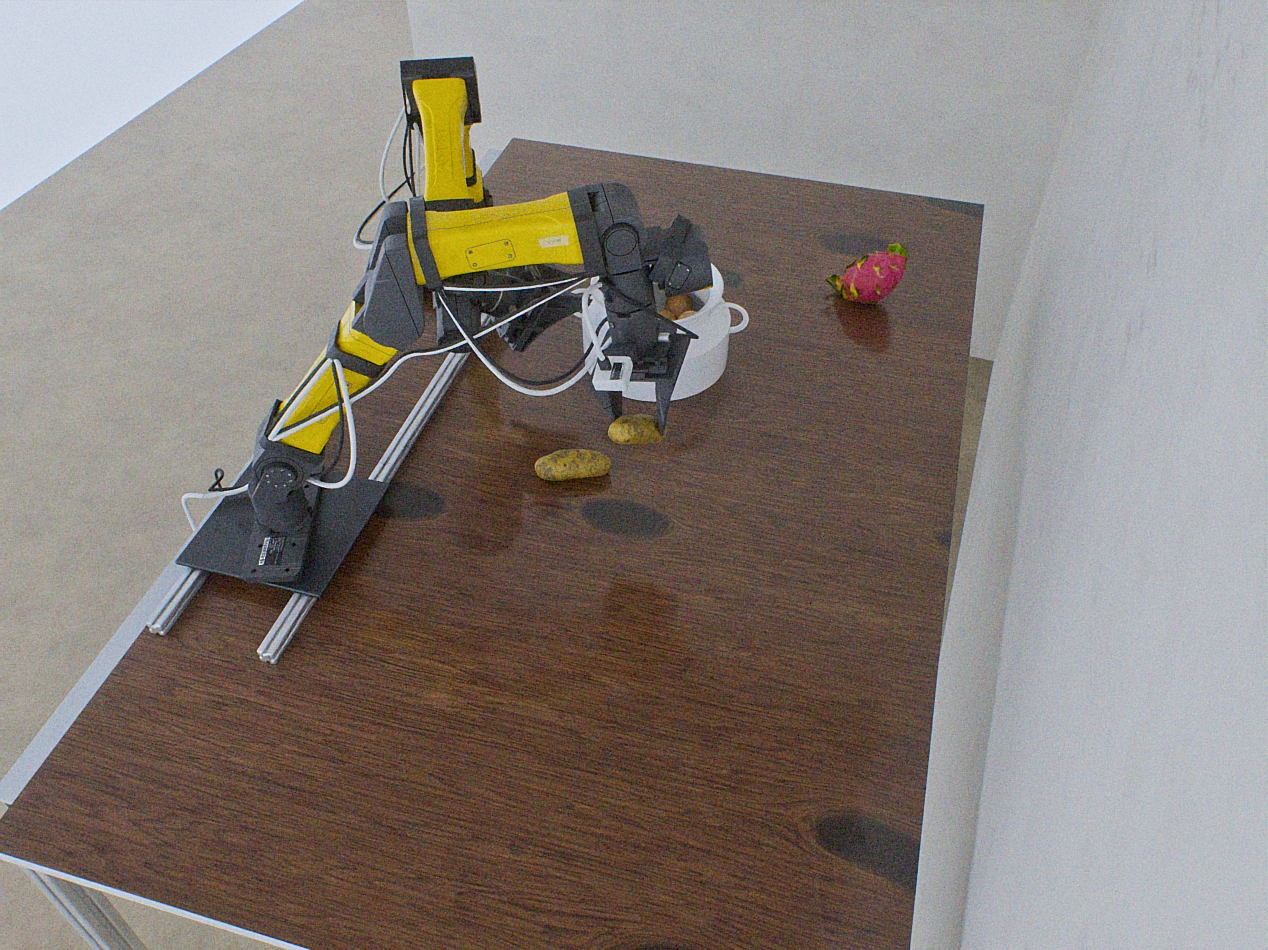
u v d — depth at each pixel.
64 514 2.430
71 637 2.187
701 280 1.167
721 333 1.555
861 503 1.419
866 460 1.477
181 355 2.836
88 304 2.997
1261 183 0.639
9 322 2.938
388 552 1.359
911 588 1.317
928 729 1.177
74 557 2.339
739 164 2.686
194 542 1.336
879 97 2.451
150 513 2.432
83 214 3.330
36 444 2.593
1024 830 0.862
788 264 1.814
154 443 2.596
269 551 1.312
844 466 1.469
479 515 1.404
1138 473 0.773
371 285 1.106
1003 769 1.038
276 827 1.096
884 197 1.967
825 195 1.972
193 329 2.916
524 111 2.793
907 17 2.314
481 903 1.041
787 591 1.314
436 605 1.299
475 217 1.102
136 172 3.512
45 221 3.302
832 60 2.431
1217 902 0.434
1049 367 1.502
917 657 1.245
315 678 1.225
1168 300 0.819
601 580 1.326
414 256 1.085
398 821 1.101
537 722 1.184
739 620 1.283
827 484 1.444
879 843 1.084
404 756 1.154
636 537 1.377
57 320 2.945
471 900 1.043
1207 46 0.920
